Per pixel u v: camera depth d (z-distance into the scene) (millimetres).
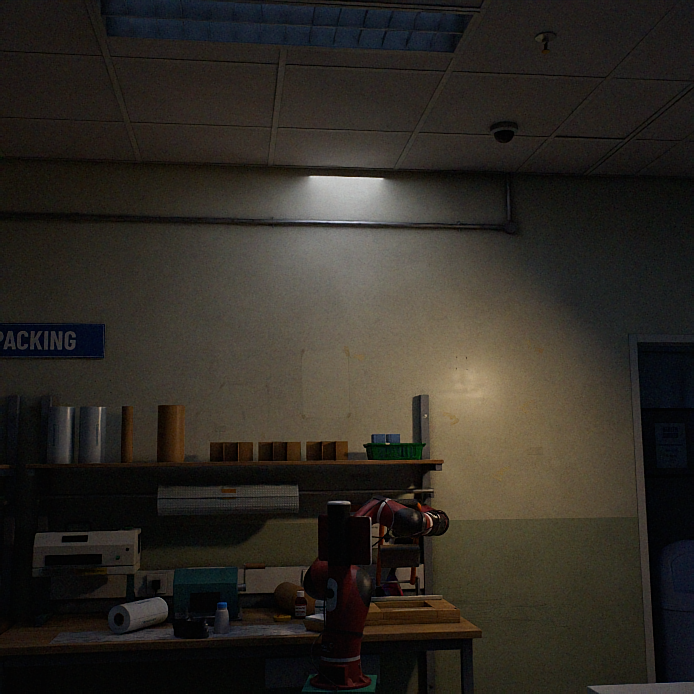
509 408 4287
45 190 4149
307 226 4280
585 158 4236
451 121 3757
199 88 3402
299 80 3342
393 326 4269
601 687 2605
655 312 4440
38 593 3872
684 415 8549
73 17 2861
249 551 4054
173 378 4111
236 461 3925
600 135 3948
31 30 2944
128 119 3690
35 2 2769
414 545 3779
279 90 3420
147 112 3627
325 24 2925
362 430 4187
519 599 4176
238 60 3172
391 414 4213
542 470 4268
